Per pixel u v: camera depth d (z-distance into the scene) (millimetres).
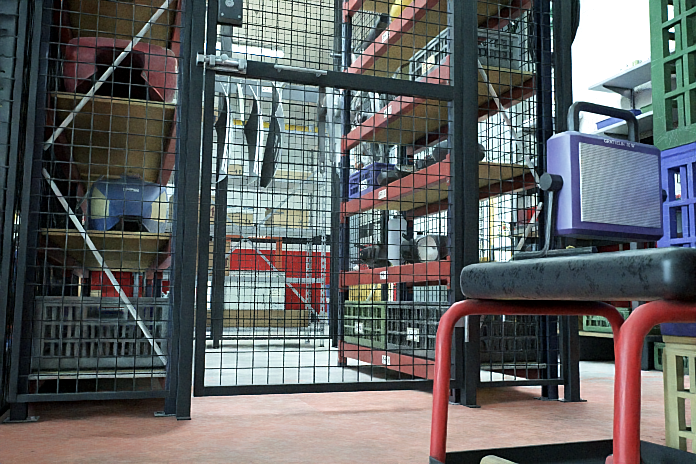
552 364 2369
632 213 829
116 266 3875
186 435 1698
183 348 1958
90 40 2158
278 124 4741
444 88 2329
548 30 2560
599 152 811
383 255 3247
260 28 7270
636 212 832
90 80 1965
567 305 967
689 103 1014
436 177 2504
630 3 4690
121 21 2477
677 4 1057
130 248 2473
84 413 2003
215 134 5199
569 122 825
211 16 2090
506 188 2733
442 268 2421
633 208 831
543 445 953
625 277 645
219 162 4874
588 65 5095
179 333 1972
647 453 980
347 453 1520
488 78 2409
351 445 1605
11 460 1415
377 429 1811
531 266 786
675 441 1011
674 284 598
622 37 4751
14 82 1886
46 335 2191
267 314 5105
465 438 1705
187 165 2015
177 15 2299
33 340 1952
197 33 2065
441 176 2464
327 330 7910
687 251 605
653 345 3635
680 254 601
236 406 2171
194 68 2051
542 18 2511
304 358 4017
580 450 976
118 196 2190
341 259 3570
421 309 2613
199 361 1974
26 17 1913
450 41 2385
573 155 795
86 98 2014
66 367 1970
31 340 1929
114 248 2484
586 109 835
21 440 1614
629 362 583
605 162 814
